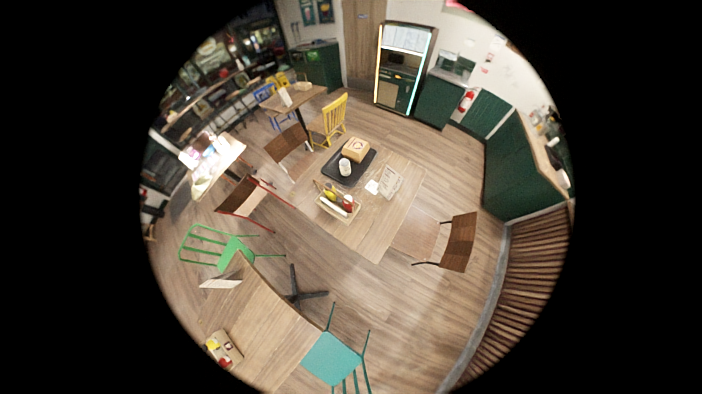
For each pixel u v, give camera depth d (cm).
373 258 61.3
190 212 148.9
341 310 106.6
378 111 230.8
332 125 139.2
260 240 134.9
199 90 127.2
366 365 80.6
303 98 127.5
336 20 148.3
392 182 62.9
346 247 133.0
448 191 157.7
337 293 113.7
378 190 75.3
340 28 160.2
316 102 252.9
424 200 153.2
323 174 81.8
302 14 148.7
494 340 61.7
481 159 182.8
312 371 52.3
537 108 92.4
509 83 101.0
